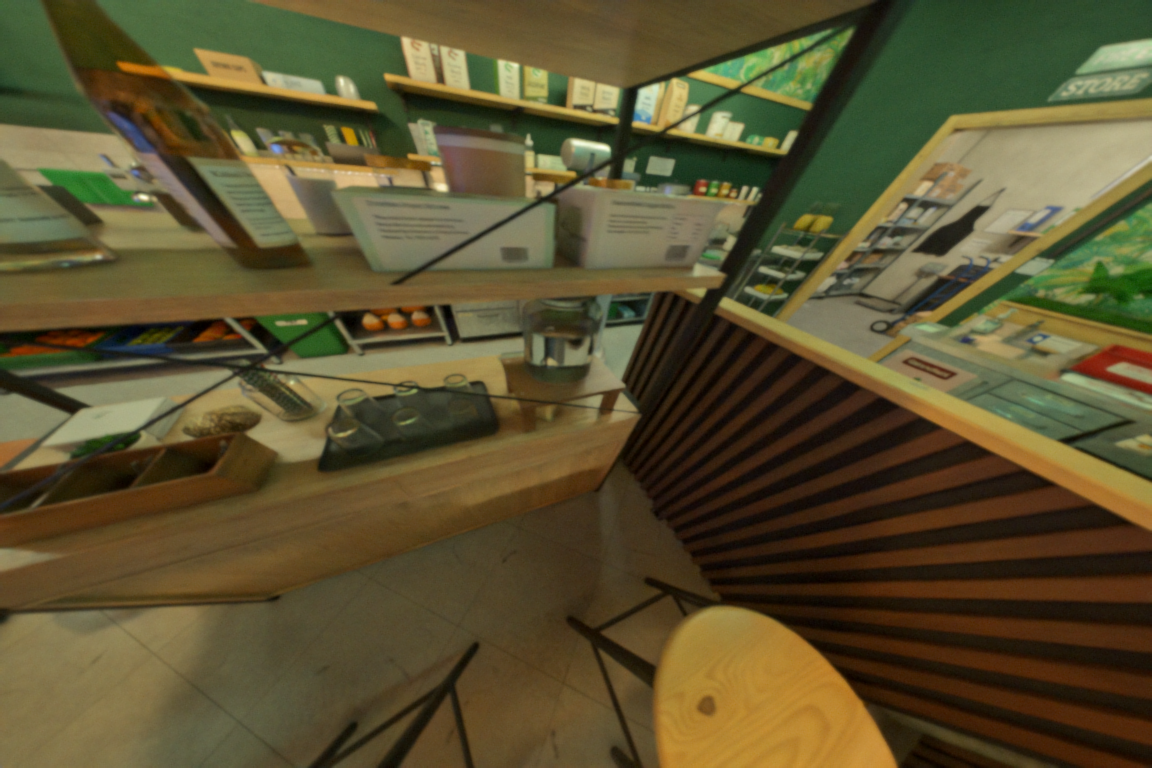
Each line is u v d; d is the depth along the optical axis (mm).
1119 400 1139
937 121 1857
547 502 1236
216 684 796
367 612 949
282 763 703
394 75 1517
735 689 413
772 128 2445
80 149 1367
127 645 843
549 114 1790
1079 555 340
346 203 249
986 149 3403
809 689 420
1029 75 1552
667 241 391
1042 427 1275
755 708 400
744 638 462
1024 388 1297
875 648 569
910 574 497
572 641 932
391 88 1537
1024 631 385
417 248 297
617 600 1034
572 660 895
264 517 519
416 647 890
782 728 387
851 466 523
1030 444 350
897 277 4352
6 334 1796
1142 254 1416
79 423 546
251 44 1305
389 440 624
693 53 355
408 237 286
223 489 473
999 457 366
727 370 740
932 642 490
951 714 484
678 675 421
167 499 446
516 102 1604
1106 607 333
